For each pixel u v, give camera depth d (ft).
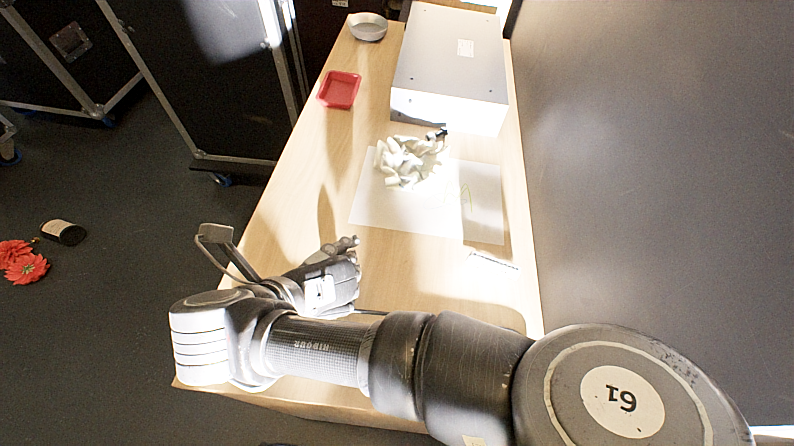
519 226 2.083
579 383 0.473
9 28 4.026
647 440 0.402
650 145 1.131
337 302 1.341
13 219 4.515
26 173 4.946
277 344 0.781
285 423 3.546
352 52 2.993
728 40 0.890
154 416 3.458
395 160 2.141
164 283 4.247
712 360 0.808
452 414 0.551
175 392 3.597
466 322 0.656
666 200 1.025
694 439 0.394
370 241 1.905
